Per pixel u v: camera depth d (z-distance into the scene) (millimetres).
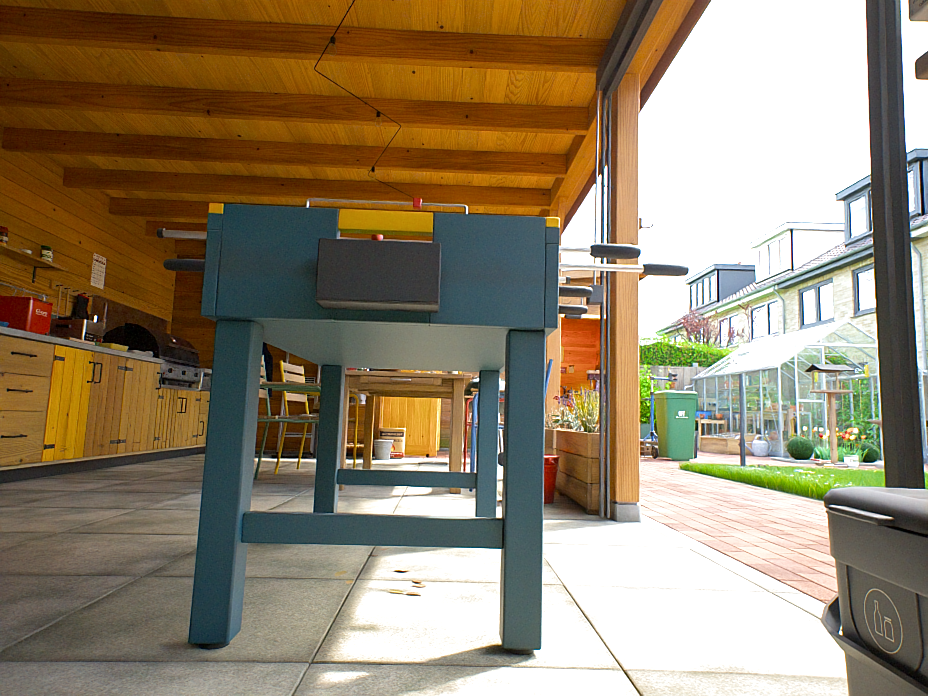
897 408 1053
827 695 1121
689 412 8386
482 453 2385
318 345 1741
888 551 651
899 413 1052
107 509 2902
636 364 3070
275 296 1275
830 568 2148
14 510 2826
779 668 1233
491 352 1780
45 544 2141
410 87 3756
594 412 3609
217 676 1108
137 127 4429
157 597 1562
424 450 7398
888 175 1102
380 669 1155
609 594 1706
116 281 6037
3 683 1072
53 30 3147
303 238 1291
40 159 4905
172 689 1055
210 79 3754
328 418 2384
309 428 7139
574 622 1459
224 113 3847
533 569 1254
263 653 1216
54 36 3144
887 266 1083
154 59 3569
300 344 1730
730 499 4078
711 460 8799
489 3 2987
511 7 3011
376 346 1720
